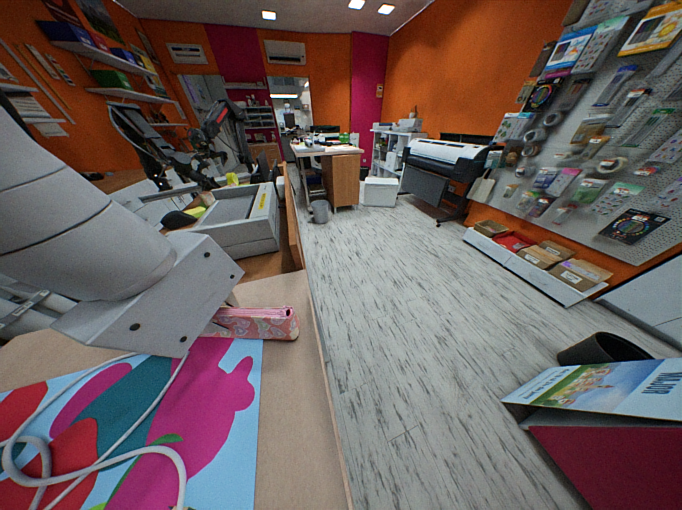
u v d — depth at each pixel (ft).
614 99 3.423
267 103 11.871
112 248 0.356
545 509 1.972
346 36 10.711
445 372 3.203
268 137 13.535
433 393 2.951
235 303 0.866
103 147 5.560
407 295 4.691
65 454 0.568
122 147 6.252
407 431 2.578
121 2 7.163
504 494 2.075
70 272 0.319
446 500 2.059
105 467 0.547
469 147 5.820
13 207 0.249
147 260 0.420
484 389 2.967
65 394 0.705
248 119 11.798
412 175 8.511
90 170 5.054
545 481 2.139
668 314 3.315
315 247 6.550
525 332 3.766
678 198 2.805
